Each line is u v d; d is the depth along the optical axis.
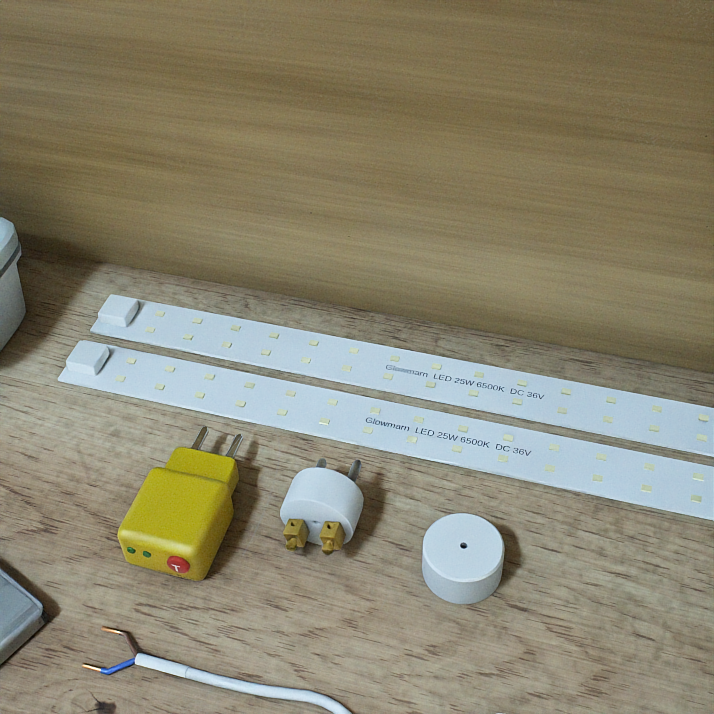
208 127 0.547
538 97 0.477
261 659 0.459
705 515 0.500
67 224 0.634
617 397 0.554
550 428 0.544
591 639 0.459
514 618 0.468
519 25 0.455
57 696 0.450
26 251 0.660
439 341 0.591
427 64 0.482
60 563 0.497
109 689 0.451
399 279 0.585
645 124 0.471
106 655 0.463
